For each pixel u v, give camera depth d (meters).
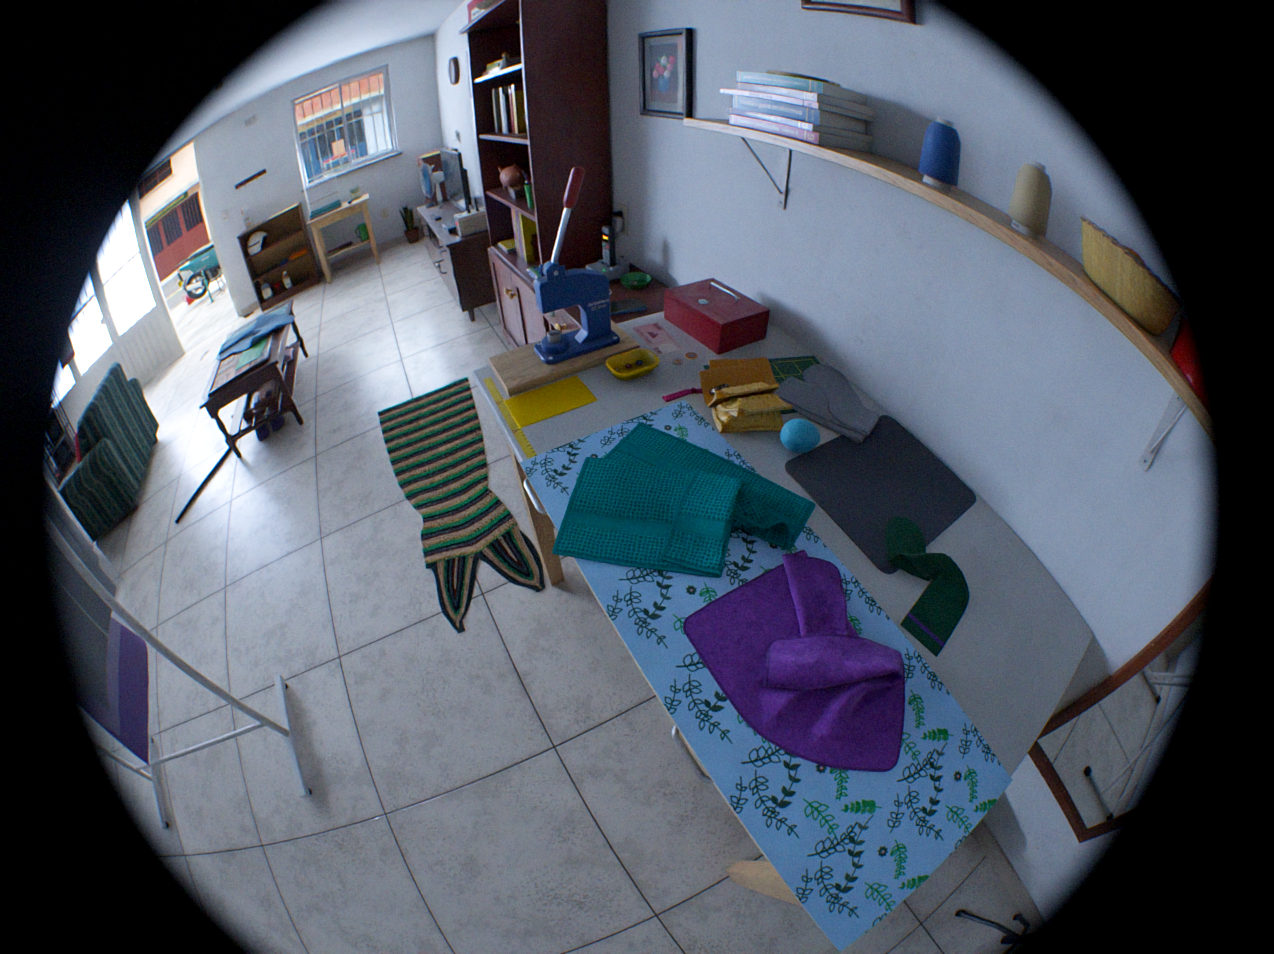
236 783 1.022
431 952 0.790
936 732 0.495
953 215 0.558
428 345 2.606
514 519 1.759
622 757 1.223
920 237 0.645
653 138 1.140
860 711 0.527
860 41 0.458
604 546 0.699
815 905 0.374
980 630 0.583
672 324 1.107
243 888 0.749
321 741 1.191
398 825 1.052
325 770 1.130
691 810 1.119
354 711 1.272
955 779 0.447
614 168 1.395
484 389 0.956
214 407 1.784
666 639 0.608
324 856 0.937
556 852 1.042
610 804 1.135
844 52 0.506
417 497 1.837
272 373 1.902
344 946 0.730
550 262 0.847
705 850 1.041
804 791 0.471
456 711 1.300
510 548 1.676
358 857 0.961
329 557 1.653
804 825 0.444
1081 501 0.536
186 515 1.804
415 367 2.459
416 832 1.046
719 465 0.798
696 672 0.578
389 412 2.199
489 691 1.346
